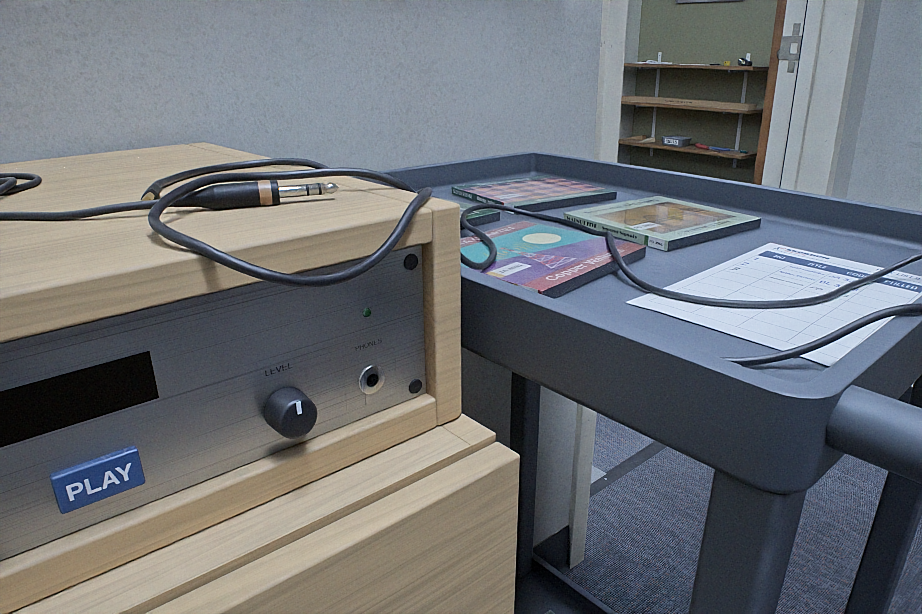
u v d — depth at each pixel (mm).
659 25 4043
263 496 310
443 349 362
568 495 1235
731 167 3924
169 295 254
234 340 286
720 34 3763
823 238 577
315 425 329
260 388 302
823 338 326
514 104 865
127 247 267
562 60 901
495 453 359
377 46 708
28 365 233
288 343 305
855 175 1753
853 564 1290
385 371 349
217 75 606
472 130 830
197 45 586
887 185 1698
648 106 4152
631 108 4323
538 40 861
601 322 317
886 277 471
